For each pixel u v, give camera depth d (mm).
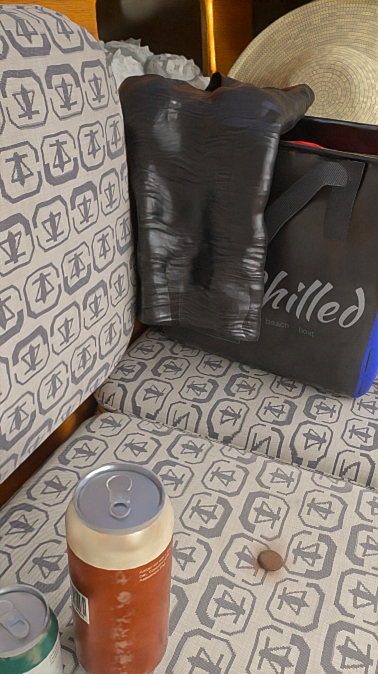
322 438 651
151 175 624
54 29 491
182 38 1490
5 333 462
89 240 557
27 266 474
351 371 674
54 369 539
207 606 464
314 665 428
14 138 446
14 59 444
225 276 615
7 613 352
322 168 585
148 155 617
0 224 440
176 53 1473
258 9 1830
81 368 589
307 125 746
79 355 579
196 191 625
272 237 625
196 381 732
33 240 477
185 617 453
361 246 606
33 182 469
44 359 519
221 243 615
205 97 621
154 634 384
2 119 434
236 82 745
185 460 610
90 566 342
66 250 521
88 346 592
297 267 640
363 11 846
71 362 567
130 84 620
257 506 561
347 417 682
